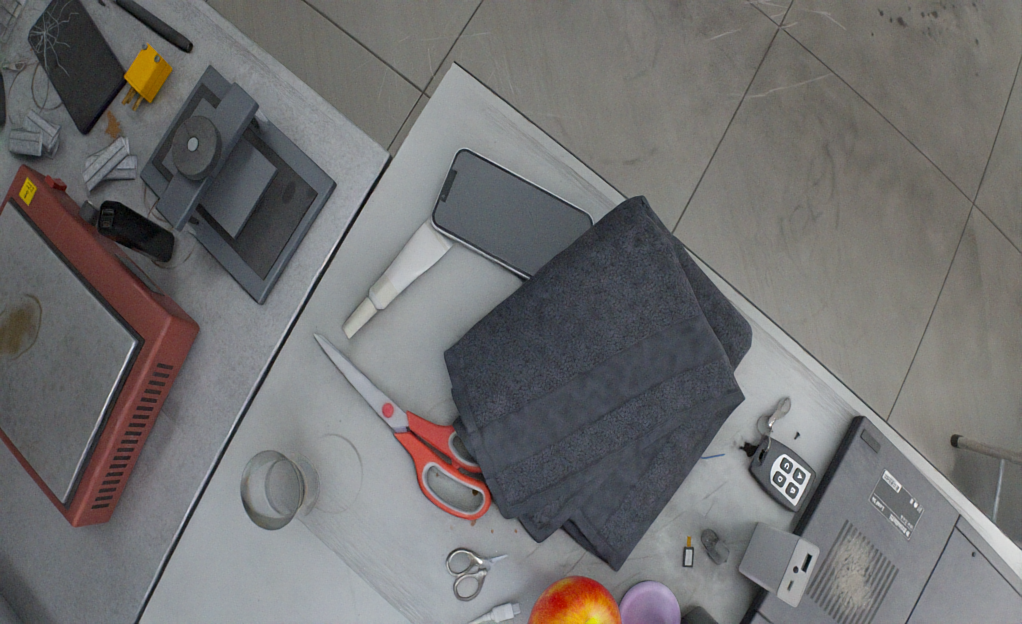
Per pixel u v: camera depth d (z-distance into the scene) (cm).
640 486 61.3
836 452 62.9
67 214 59.4
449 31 151.6
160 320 58.0
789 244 145.5
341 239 66.5
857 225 146.0
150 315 58.0
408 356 64.6
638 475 61.1
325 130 67.3
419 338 64.8
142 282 60.0
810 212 146.4
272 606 61.6
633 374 61.0
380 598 61.8
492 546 62.4
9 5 70.0
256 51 68.5
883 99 149.8
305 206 64.9
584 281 60.7
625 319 60.9
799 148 148.2
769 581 53.4
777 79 150.2
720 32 151.6
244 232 64.7
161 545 62.3
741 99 149.8
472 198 65.2
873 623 58.9
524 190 65.4
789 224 146.0
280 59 151.2
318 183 65.4
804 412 63.8
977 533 59.8
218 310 65.1
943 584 59.3
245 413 64.9
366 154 67.0
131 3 68.4
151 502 62.8
